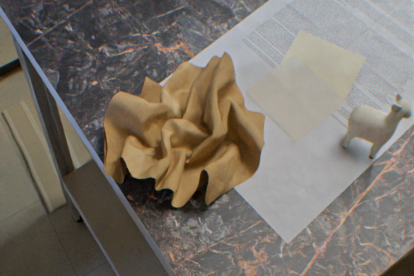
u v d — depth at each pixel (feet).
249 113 2.432
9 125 5.482
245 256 2.125
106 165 2.227
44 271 4.763
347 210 2.193
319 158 2.311
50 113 3.681
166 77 2.558
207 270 2.107
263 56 2.585
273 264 2.104
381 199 2.208
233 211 2.218
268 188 2.257
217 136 2.180
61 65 2.626
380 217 2.172
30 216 5.021
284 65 2.548
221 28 2.683
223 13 2.729
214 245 2.153
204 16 2.726
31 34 2.731
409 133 2.346
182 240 2.170
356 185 2.243
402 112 2.029
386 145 2.323
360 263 2.087
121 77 2.572
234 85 2.326
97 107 2.498
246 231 2.174
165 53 2.627
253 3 2.750
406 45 2.571
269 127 2.397
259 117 2.417
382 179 2.250
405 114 2.046
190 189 2.245
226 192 2.260
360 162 2.291
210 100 2.159
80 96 2.533
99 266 4.758
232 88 2.326
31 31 2.740
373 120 2.138
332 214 2.189
